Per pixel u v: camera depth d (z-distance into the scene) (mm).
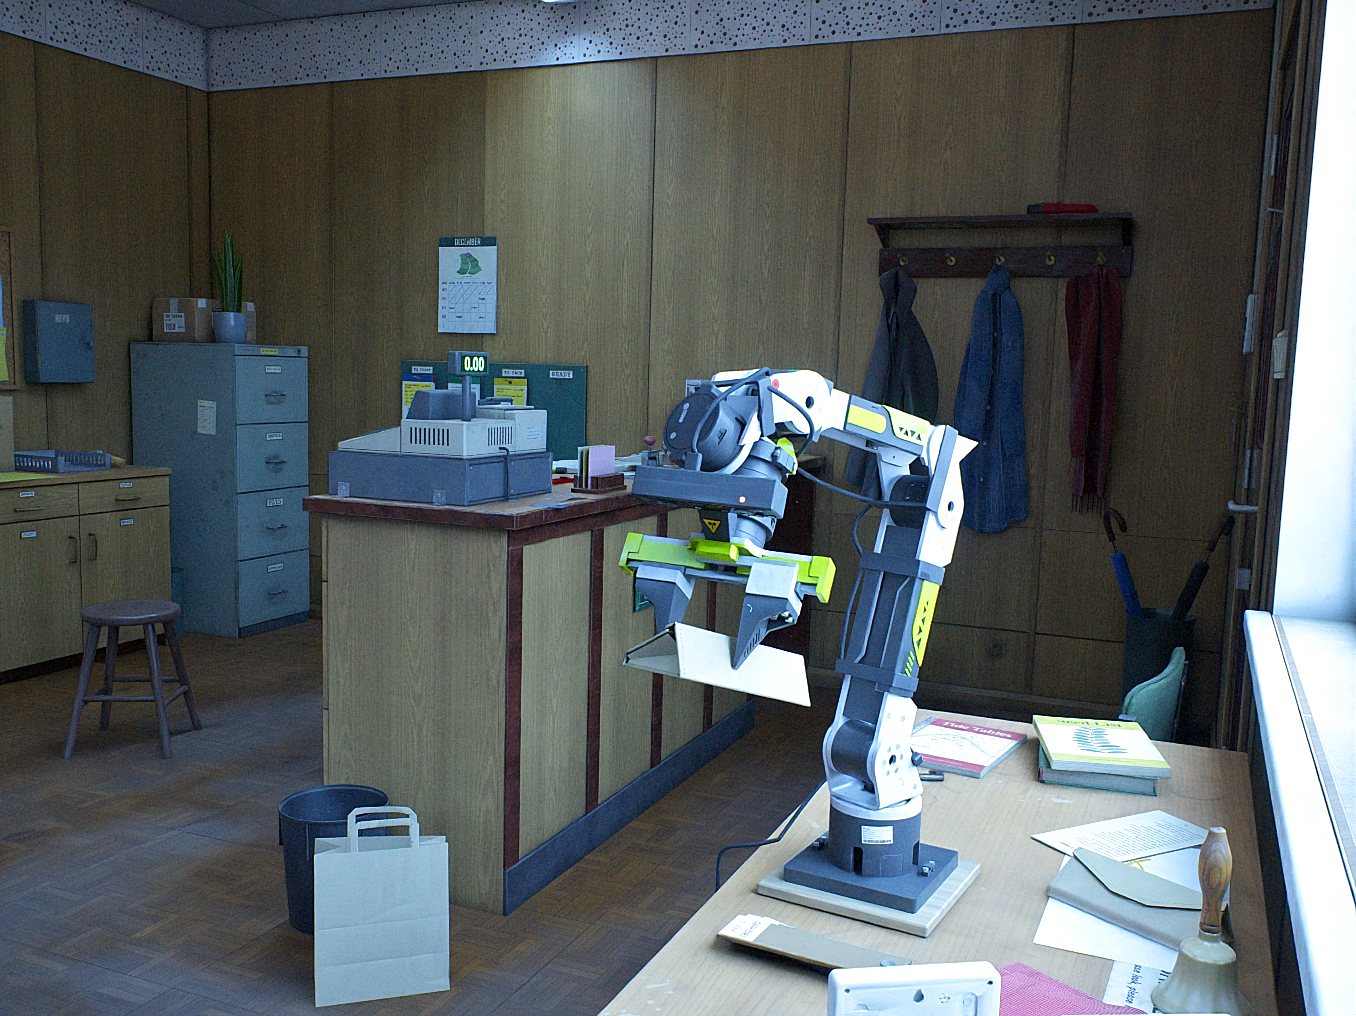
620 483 3222
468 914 2805
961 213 4561
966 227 4519
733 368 4977
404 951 2436
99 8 5275
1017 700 4645
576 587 3023
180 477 5510
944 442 1212
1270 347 3010
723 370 4994
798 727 4365
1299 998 1173
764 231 4868
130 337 5572
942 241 4599
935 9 4514
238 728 4157
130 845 3141
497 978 2517
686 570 1049
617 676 3281
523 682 2814
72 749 3804
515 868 2820
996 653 4675
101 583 4932
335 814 2858
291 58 5660
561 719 3001
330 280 5708
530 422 3016
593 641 3112
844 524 4859
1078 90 4360
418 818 2869
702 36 4874
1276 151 3072
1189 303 4288
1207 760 1723
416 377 5503
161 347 5477
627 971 2562
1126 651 4279
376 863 2414
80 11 5189
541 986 2490
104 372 5454
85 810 3372
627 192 5082
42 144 5078
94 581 4900
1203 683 4396
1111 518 4462
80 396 5347
